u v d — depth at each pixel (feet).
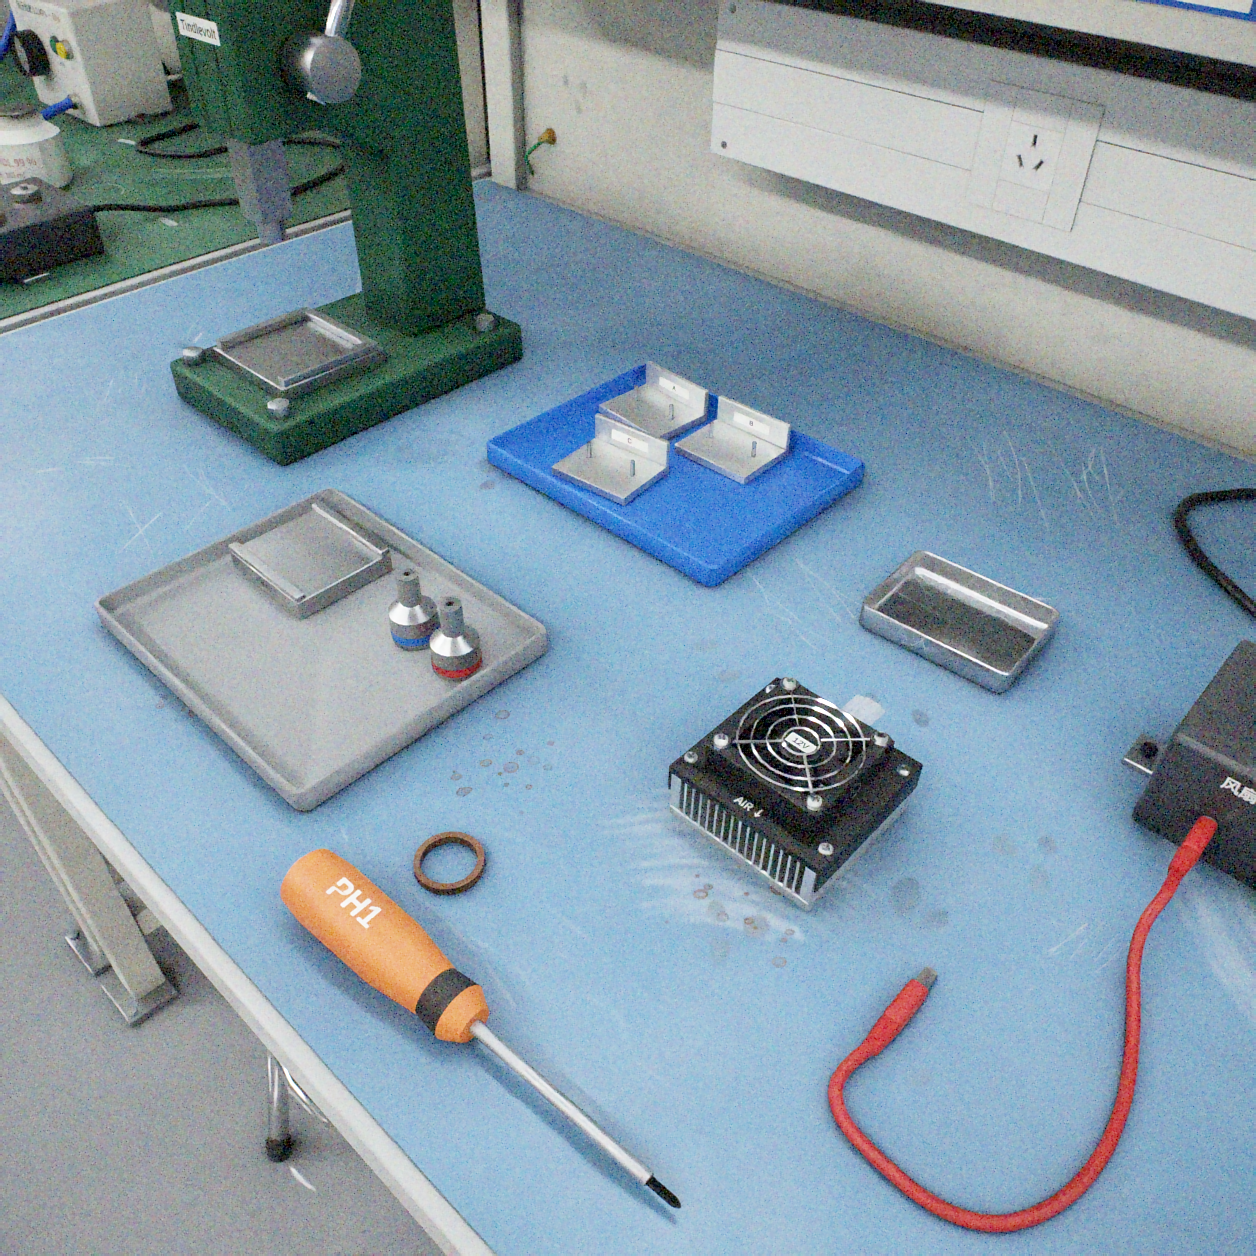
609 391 2.567
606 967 1.436
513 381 2.651
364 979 1.380
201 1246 3.535
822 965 1.443
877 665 1.893
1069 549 2.162
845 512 2.247
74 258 3.177
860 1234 1.186
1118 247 2.276
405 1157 1.249
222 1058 4.036
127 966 4.031
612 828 1.613
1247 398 2.411
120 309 2.937
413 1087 1.306
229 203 3.541
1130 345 2.539
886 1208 1.207
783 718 1.571
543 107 3.477
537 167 3.631
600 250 3.288
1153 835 1.616
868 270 2.938
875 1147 1.242
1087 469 2.391
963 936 1.479
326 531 2.080
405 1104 1.290
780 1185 1.225
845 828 1.487
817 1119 1.284
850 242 2.935
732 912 1.504
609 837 1.600
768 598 2.029
